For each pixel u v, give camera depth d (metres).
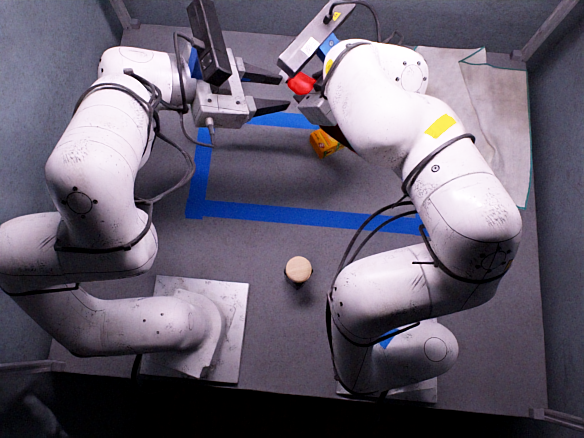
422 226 0.444
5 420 0.837
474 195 0.378
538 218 1.175
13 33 0.762
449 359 0.591
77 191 0.390
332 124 0.607
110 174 0.398
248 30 1.217
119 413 1.431
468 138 0.430
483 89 1.029
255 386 0.854
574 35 1.088
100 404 1.273
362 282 0.437
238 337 0.864
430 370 0.589
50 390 0.990
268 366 0.864
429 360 0.585
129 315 0.600
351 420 1.612
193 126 1.007
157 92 0.525
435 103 0.446
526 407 0.846
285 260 0.923
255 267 0.918
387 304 0.430
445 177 0.398
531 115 1.260
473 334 0.883
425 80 0.506
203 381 0.856
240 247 0.930
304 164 0.982
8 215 0.792
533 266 0.921
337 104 0.479
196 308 0.737
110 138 0.419
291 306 0.896
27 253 0.438
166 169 0.978
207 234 0.937
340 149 0.993
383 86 0.435
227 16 1.171
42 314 0.512
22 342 0.869
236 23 1.194
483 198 0.375
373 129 0.426
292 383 0.856
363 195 0.963
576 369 0.969
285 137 1.000
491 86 1.034
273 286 0.907
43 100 0.866
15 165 0.799
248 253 0.926
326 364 0.866
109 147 0.410
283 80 0.723
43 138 0.877
